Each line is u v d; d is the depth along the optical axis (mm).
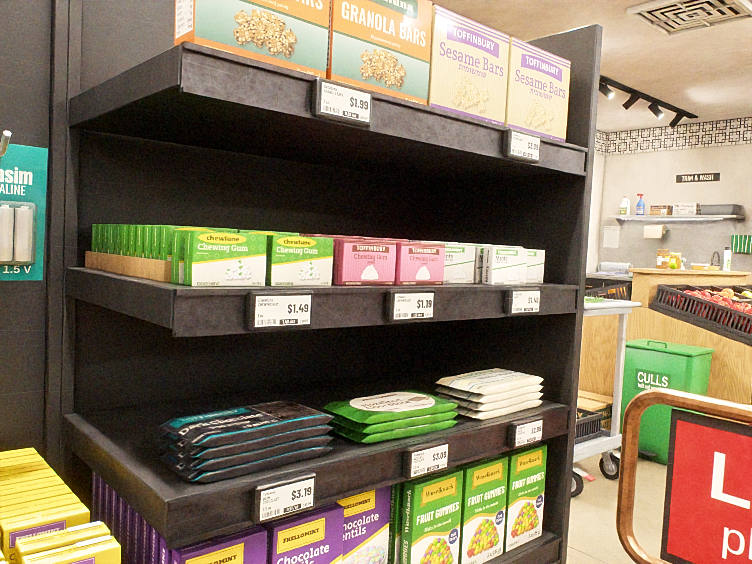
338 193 1025
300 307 583
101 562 506
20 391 737
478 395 826
